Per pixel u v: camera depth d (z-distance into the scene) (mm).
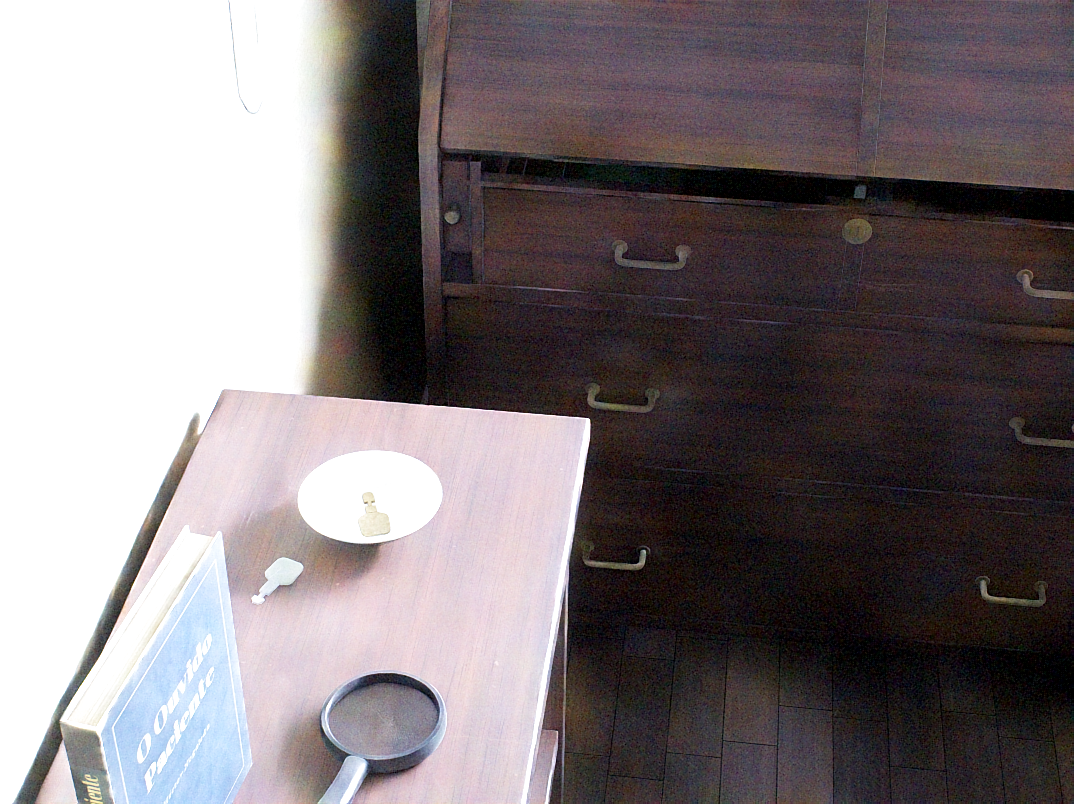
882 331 1955
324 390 1963
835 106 1840
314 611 1267
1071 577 2132
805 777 2190
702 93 1853
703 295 1955
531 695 1203
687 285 1950
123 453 1299
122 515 1308
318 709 1191
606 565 2168
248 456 1409
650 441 2088
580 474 1396
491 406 2086
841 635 2236
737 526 2150
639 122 1857
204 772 1067
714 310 1965
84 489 1223
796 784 2181
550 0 1875
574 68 1867
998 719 2270
